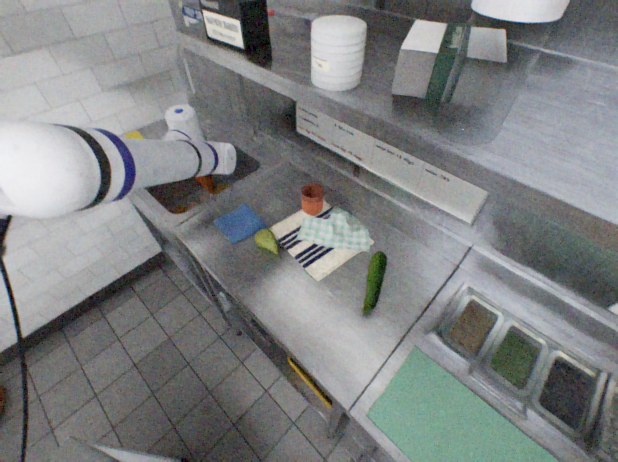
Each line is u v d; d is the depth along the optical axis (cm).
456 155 39.8
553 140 41.5
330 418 106.5
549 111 46.7
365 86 52.3
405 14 66.0
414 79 48.1
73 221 147.5
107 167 46.4
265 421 143.9
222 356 163.5
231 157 96.8
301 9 82.4
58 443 138.1
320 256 95.4
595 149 40.1
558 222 35.6
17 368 159.3
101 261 169.8
